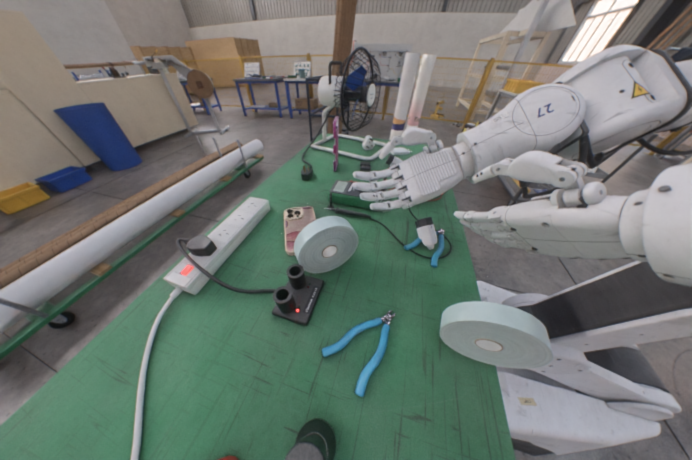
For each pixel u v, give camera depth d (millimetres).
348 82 592
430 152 283
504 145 213
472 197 1989
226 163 1886
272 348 258
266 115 4719
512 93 2869
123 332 267
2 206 1746
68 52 3805
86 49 4032
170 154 2908
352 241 319
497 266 1334
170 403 211
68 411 201
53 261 940
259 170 2411
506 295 763
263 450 186
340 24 1856
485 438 190
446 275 343
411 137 269
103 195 2046
